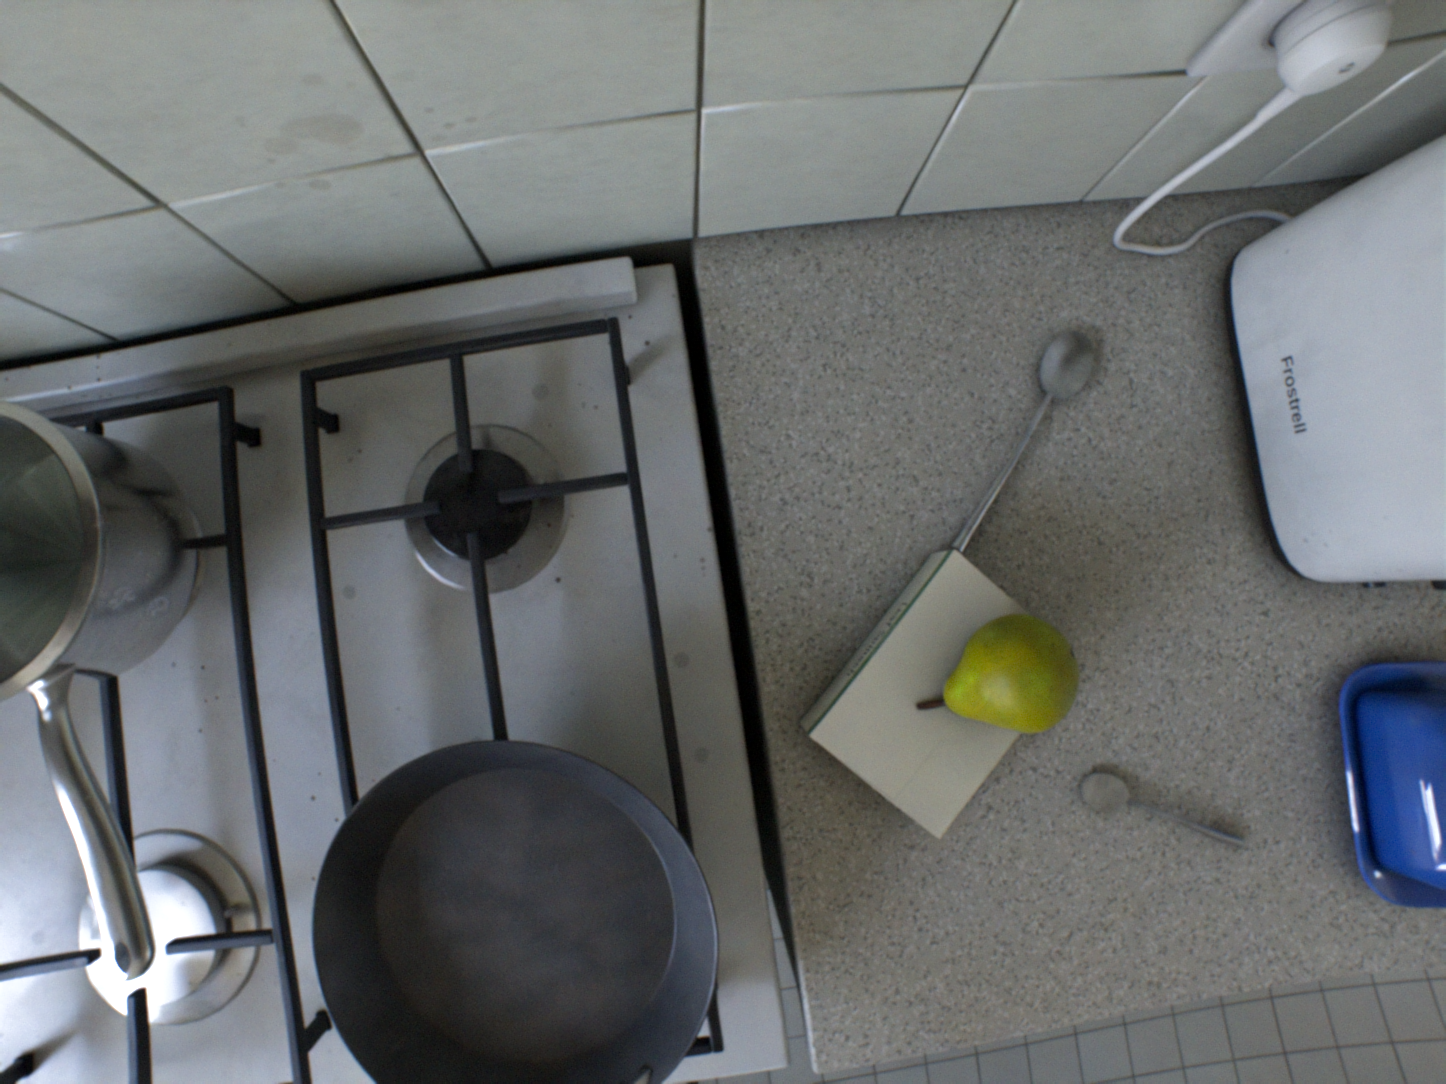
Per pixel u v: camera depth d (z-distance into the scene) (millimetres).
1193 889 477
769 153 421
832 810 483
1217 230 528
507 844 442
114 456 416
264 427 516
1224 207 530
